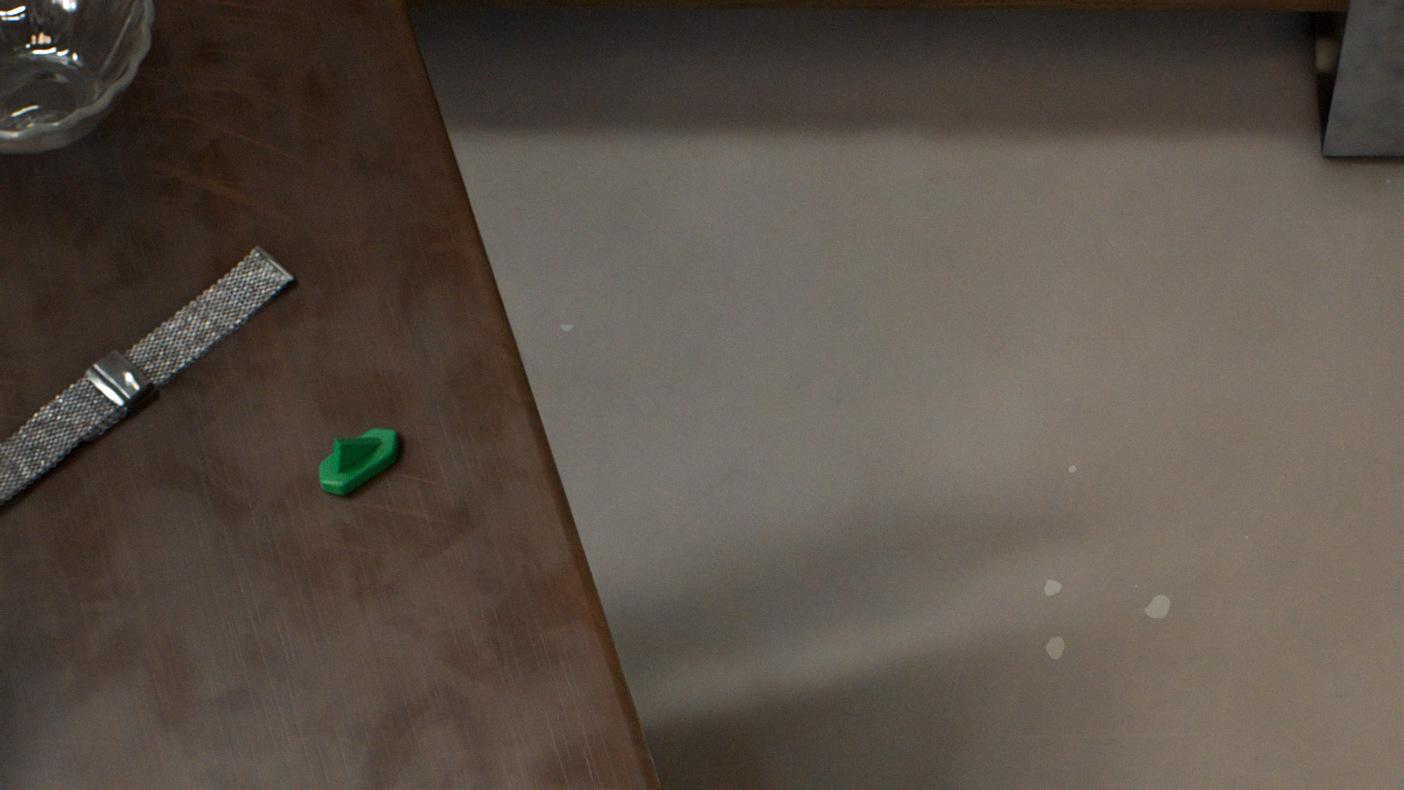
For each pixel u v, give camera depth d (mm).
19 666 1231
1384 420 2186
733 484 2154
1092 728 2080
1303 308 2224
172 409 1282
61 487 1266
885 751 2070
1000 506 2151
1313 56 2318
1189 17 2331
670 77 2298
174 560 1253
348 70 1356
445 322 1303
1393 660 2107
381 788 1212
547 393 2182
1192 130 2288
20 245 1315
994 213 2253
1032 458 2167
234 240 1318
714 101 2290
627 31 2315
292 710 1226
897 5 2132
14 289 1305
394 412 1284
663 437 2168
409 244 1319
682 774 2060
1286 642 2111
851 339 2205
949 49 2314
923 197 2258
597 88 2293
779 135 2278
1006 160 2273
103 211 1323
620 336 2203
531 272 2224
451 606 1246
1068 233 2247
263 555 1254
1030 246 2242
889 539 2138
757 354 2199
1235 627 2115
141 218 1322
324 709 1226
